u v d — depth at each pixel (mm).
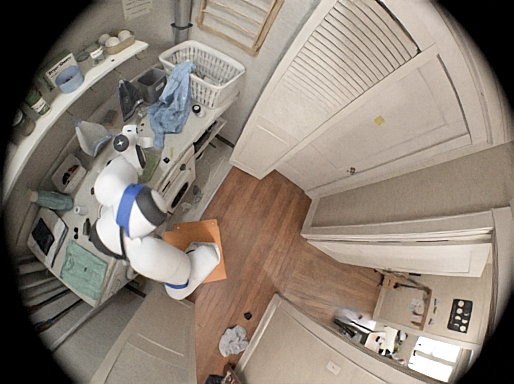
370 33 353
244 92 1127
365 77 541
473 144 506
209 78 1025
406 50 330
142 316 737
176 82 672
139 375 332
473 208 495
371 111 888
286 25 564
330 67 575
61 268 422
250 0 469
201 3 486
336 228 1625
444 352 1788
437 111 581
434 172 855
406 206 1003
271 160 1547
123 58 365
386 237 1075
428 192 858
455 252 646
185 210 1615
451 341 1006
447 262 786
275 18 542
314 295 2113
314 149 1512
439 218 694
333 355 803
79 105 438
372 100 816
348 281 2467
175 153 850
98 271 533
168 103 779
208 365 1309
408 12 197
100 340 435
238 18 586
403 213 1004
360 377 546
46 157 365
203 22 638
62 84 205
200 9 524
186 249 806
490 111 295
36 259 390
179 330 861
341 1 281
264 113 1010
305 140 1116
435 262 894
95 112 567
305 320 1227
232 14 566
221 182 1844
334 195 2002
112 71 507
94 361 294
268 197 2073
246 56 826
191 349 733
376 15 278
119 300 885
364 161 1308
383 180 1357
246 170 1940
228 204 1837
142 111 774
